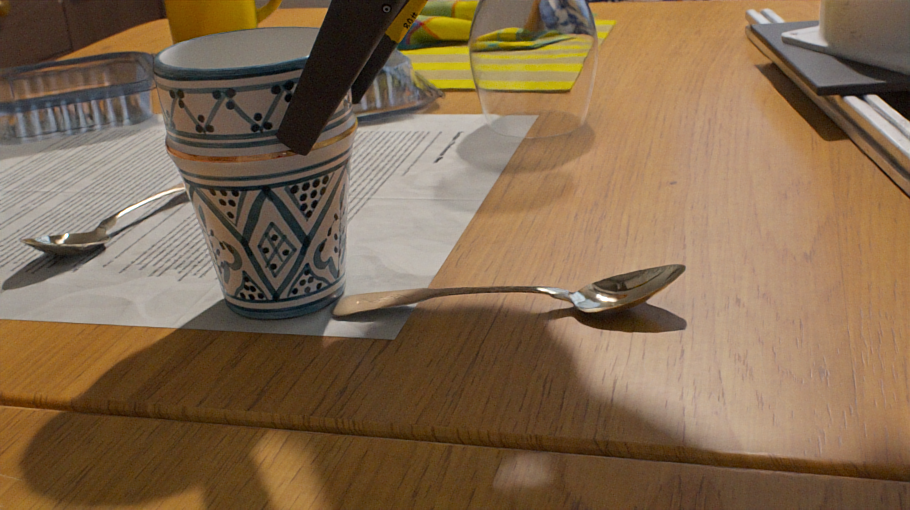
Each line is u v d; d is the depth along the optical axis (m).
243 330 0.463
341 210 0.467
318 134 0.420
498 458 0.364
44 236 0.581
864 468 0.347
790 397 0.386
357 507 0.345
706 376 0.403
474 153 0.661
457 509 0.340
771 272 0.481
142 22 2.397
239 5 0.948
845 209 0.541
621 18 0.989
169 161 0.688
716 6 1.009
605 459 0.359
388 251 0.531
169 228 0.580
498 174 0.623
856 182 0.574
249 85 0.417
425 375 0.418
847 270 0.478
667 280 0.455
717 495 0.338
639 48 0.880
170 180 0.653
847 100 0.639
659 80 0.786
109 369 0.440
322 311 0.475
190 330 0.467
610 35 0.929
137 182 0.654
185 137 0.433
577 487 0.346
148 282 0.516
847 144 0.631
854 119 0.626
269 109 0.422
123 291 0.509
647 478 0.348
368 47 0.392
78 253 0.547
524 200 0.583
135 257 0.546
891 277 0.468
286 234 0.449
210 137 0.427
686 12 0.994
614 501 0.338
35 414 0.411
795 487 0.339
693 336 0.432
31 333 0.475
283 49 0.485
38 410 0.414
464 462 0.363
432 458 0.367
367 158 0.666
